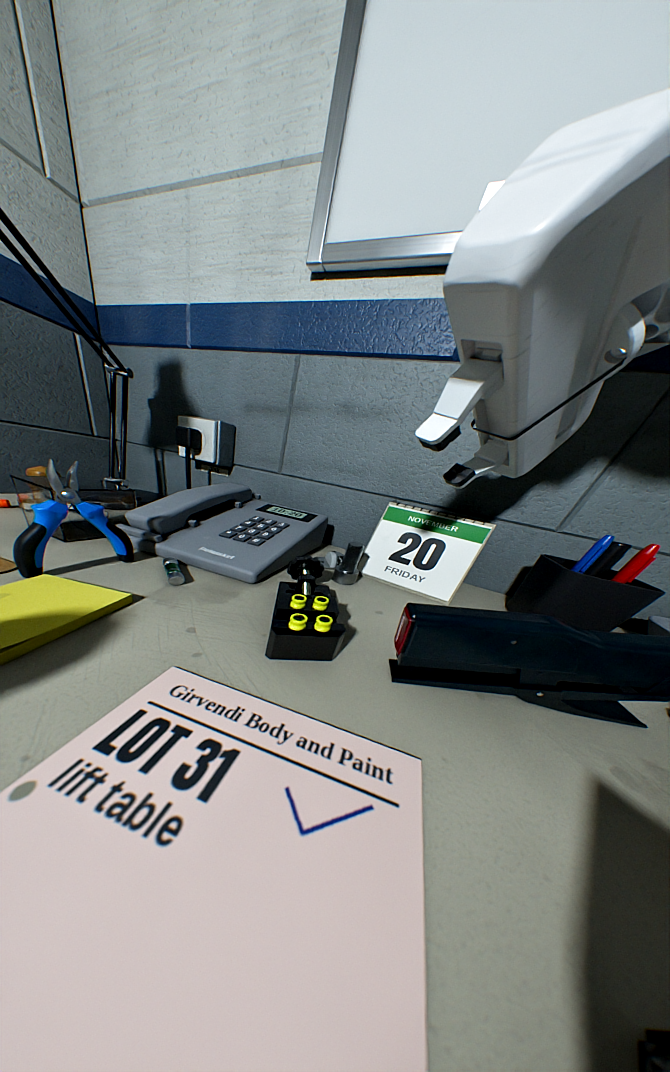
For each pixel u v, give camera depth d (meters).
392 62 0.233
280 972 0.065
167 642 0.167
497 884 0.089
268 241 0.330
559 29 0.197
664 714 0.189
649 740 0.163
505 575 0.374
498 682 0.168
